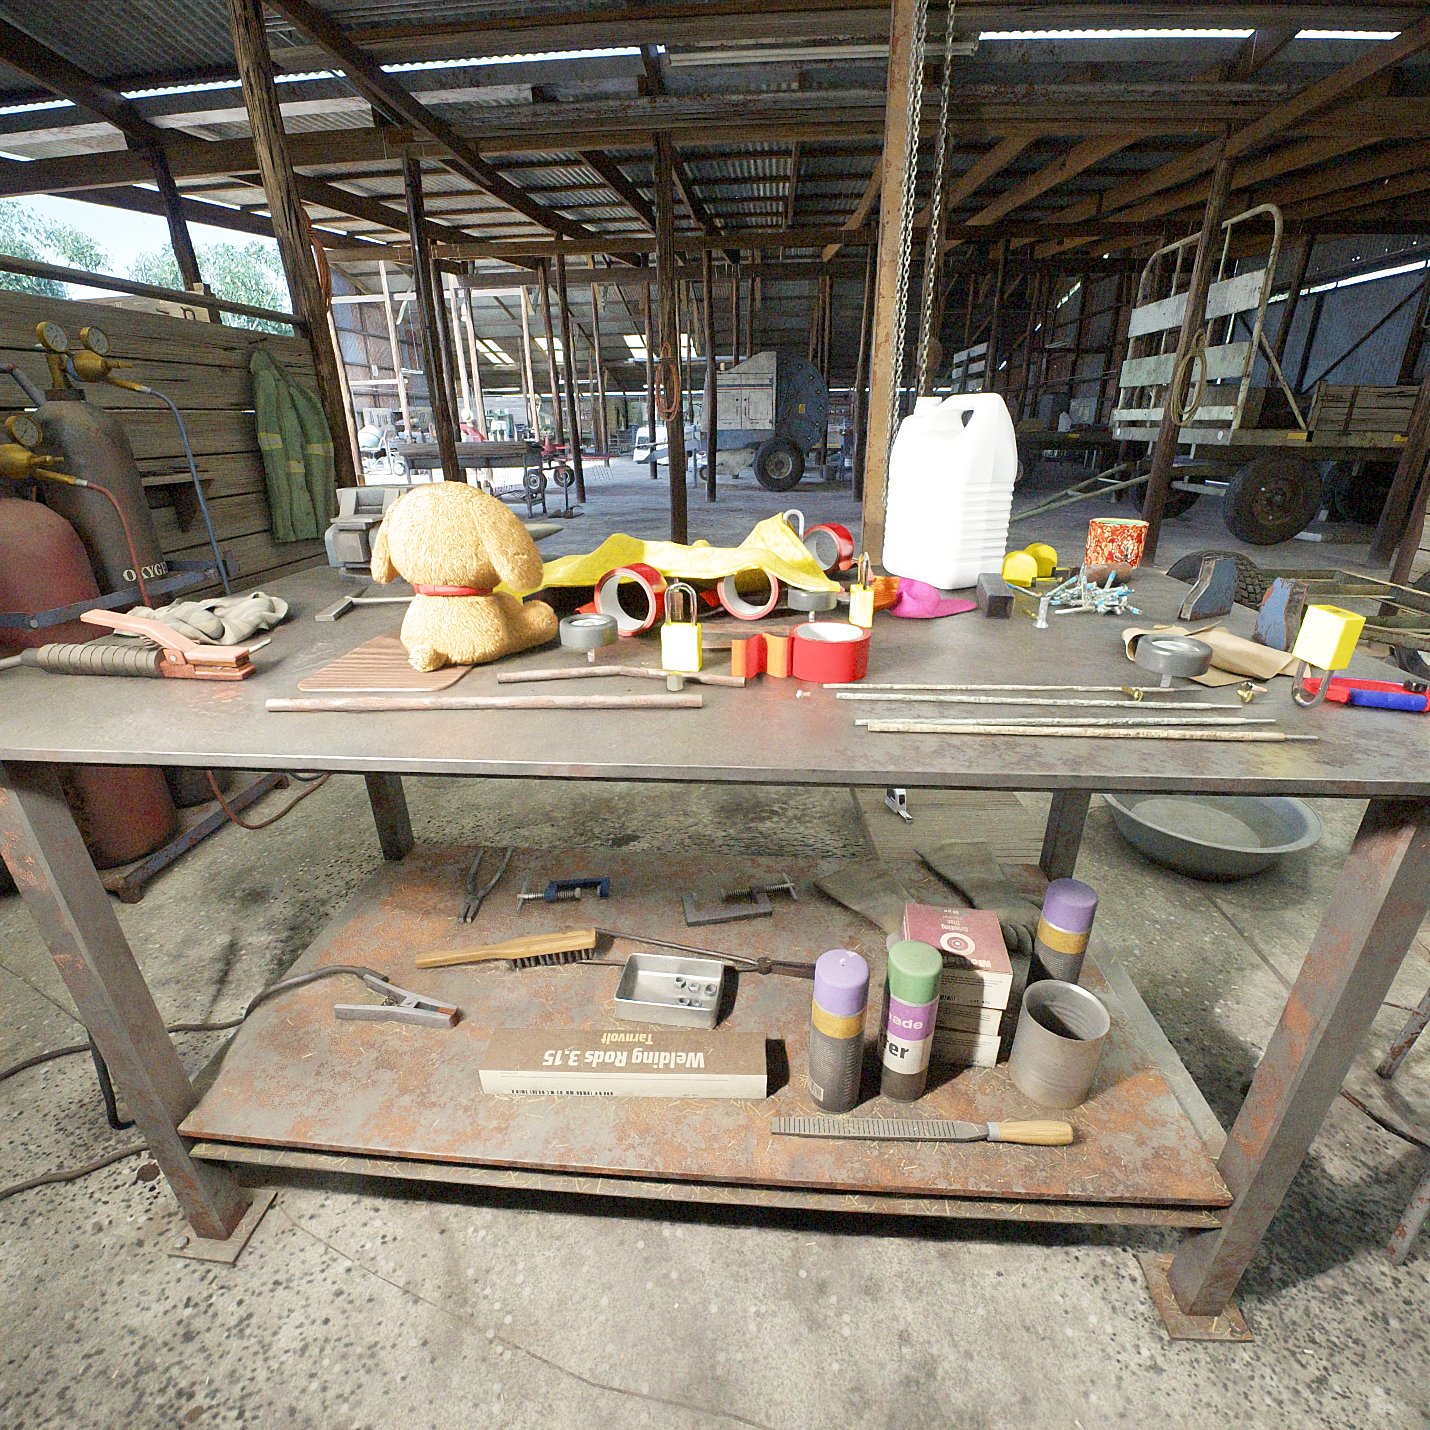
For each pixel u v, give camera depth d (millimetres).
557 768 523
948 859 1349
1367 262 9379
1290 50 4079
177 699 655
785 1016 1018
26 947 1496
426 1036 989
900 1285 891
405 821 1417
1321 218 8986
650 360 13623
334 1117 869
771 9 3082
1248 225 8176
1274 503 6098
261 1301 874
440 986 1079
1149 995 1344
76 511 1638
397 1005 1043
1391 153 6073
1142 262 12197
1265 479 6015
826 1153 822
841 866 1364
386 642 808
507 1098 896
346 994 1064
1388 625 2332
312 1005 1043
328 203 7036
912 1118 863
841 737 556
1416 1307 838
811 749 537
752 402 11157
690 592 682
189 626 805
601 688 667
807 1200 819
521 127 4264
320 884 1712
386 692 664
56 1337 827
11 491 1457
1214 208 4504
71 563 1510
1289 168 6005
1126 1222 784
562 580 904
